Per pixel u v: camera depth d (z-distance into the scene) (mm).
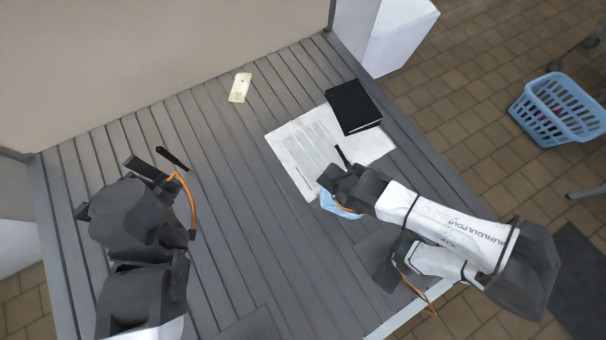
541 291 283
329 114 876
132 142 828
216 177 792
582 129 1737
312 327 641
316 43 1007
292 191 768
